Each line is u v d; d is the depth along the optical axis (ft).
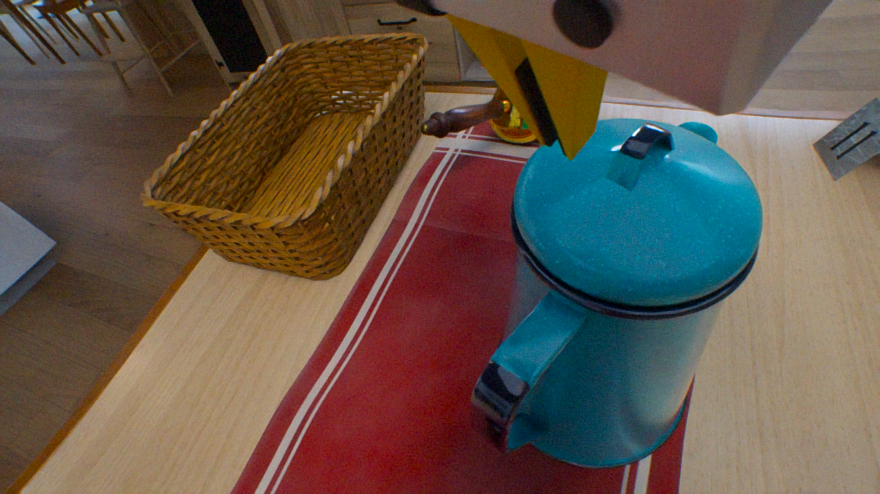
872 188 1.302
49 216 6.930
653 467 0.951
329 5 5.908
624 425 0.824
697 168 0.573
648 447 0.955
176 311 1.555
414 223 1.592
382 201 1.685
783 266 1.196
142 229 6.100
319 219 1.260
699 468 0.929
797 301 1.122
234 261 1.629
